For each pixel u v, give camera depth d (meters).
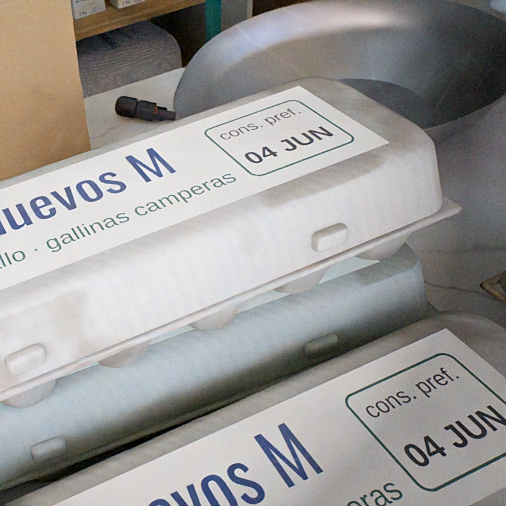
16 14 0.482
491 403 0.279
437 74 0.582
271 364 0.342
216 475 0.273
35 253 0.291
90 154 0.346
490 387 0.285
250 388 0.346
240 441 0.283
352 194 0.303
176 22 2.472
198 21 2.309
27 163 0.552
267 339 0.335
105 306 0.282
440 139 0.474
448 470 0.260
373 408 0.286
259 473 0.271
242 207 0.294
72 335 0.282
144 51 2.130
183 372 0.329
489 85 0.531
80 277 0.277
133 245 0.286
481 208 0.470
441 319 0.317
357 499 0.257
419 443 0.271
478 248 0.441
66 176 0.333
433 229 0.461
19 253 0.293
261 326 0.333
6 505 0.279
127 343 0.293
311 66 0.632
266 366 0.342
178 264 0.286
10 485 0.326
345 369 0.303
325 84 0.363
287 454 0.276
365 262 0.352
